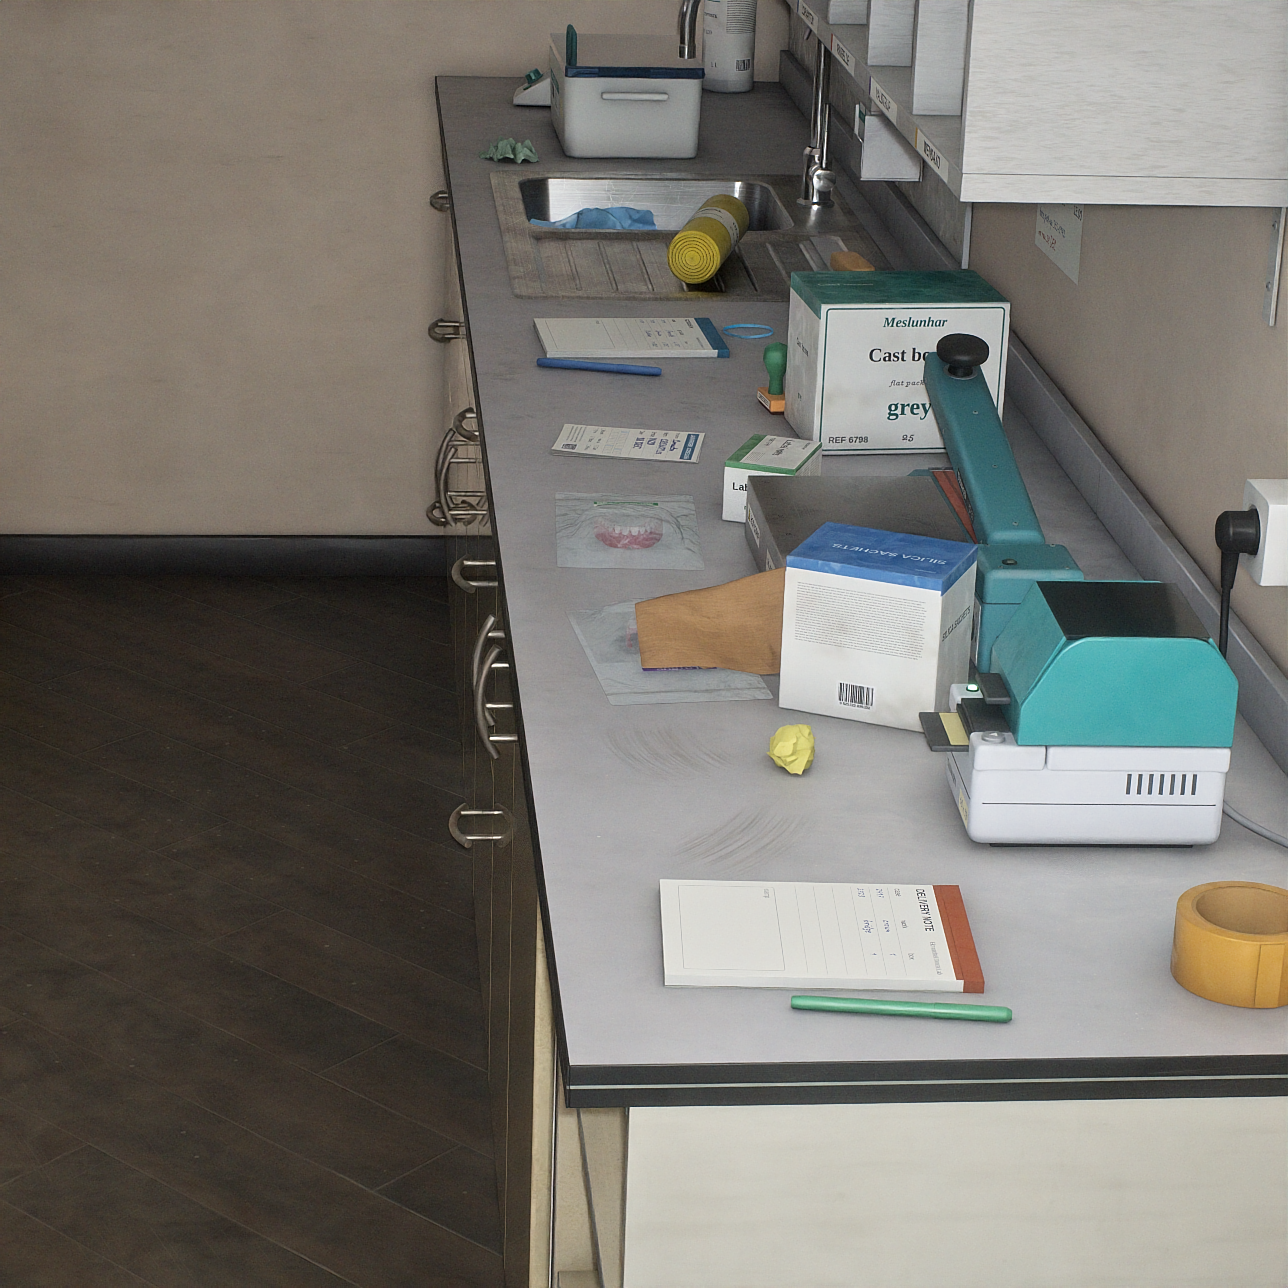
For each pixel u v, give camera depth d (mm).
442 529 5430
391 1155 3523
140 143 5139
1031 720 2156
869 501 2774
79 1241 3324
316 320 5275
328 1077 3694
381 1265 3301
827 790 2291
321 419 5339
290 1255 3313
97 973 3933
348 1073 3705
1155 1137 1929
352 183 5196
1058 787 2175
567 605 2660
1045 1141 1923
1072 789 2177
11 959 3962
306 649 5073
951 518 2735
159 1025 3804
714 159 4535
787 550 2635
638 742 2369
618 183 4377
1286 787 2326
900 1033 1926
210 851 4301
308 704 4841
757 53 5179
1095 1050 1912
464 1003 3889
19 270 5197
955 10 2522
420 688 4923
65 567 5378
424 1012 3862
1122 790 2179
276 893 4178
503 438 3132
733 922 2049
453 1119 3607
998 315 3089
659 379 3366
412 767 4613
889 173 3932
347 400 5331
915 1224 1936
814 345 3085
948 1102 1906
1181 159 2336
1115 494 2877
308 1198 3427
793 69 5009
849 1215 1929
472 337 3511
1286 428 2412
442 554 5432
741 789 2288
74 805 4436
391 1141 3554
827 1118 1902
